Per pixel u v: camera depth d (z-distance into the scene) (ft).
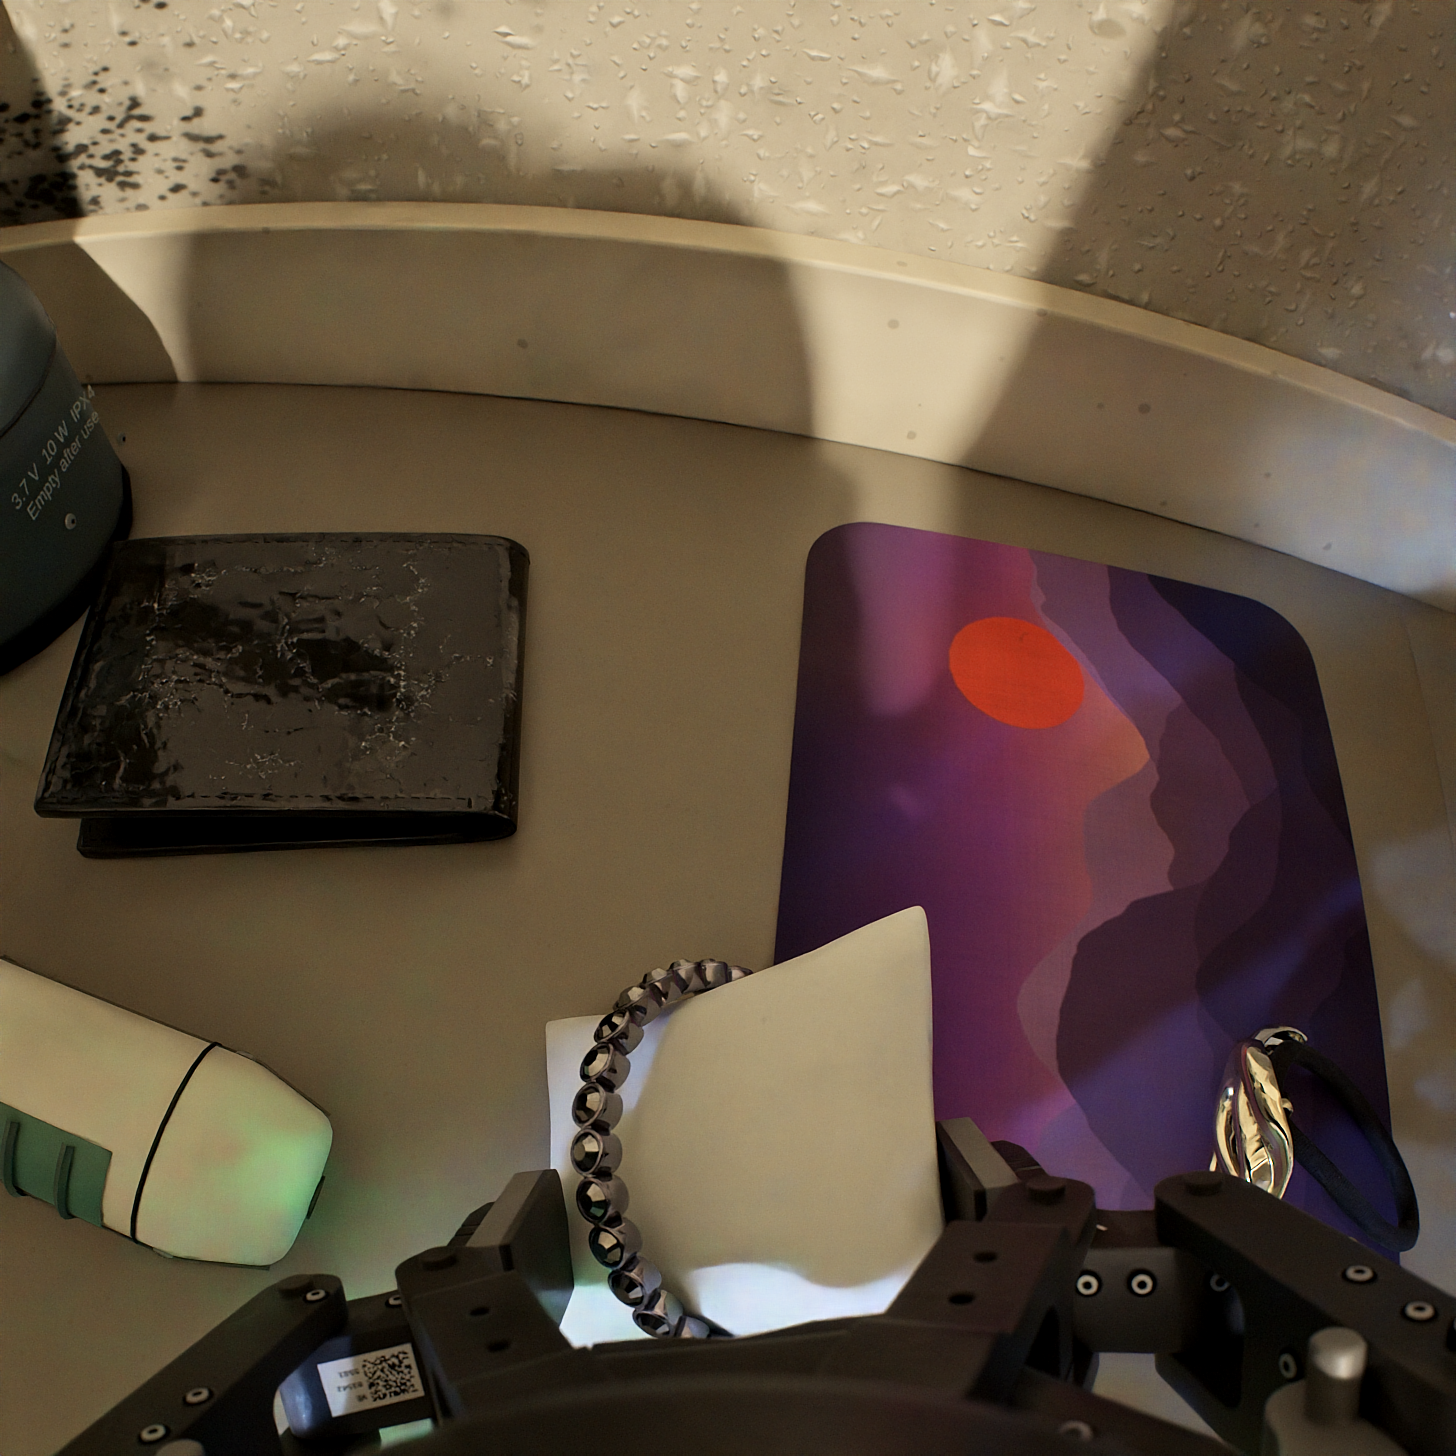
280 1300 0.407
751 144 0.700
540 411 0.944
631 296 0.815
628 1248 0.490
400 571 0.792
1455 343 0.655
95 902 0.749
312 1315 0.390
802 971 0.527
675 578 0.859
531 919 0.741
